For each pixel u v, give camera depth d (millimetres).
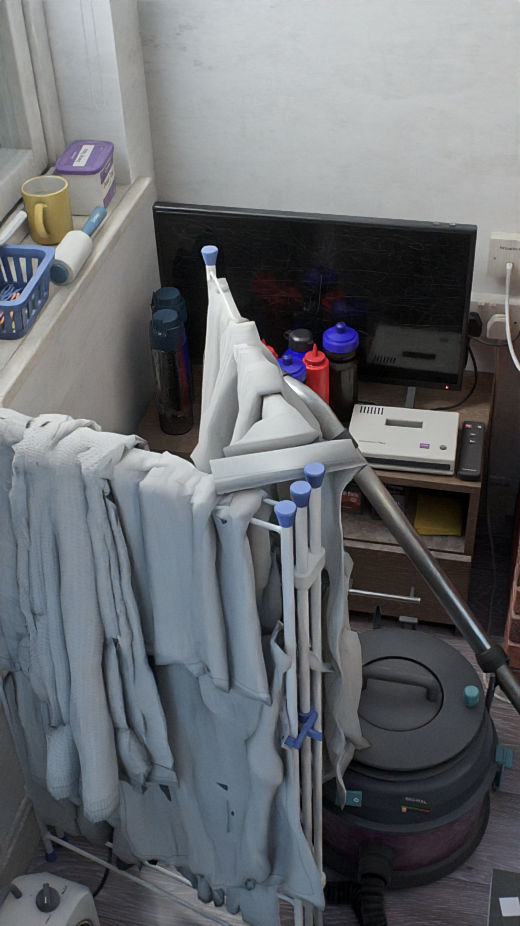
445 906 1896
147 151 2212
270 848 1570
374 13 1974
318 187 2212
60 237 1958
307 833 1567
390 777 1715
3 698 1695
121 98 2035
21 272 1830
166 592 1288
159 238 2173
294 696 1325
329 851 1868
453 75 2012
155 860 1825
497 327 2256
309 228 2085
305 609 1271
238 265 2172
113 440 1249
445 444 2119
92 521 1251
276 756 1380
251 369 1370
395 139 2113
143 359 2341
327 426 1765
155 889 1855
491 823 2014
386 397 2318
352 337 2143
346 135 2130
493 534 2593
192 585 1263
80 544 1273
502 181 2118
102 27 1956
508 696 1806
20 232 1969
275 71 2081
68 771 1491
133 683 1404
